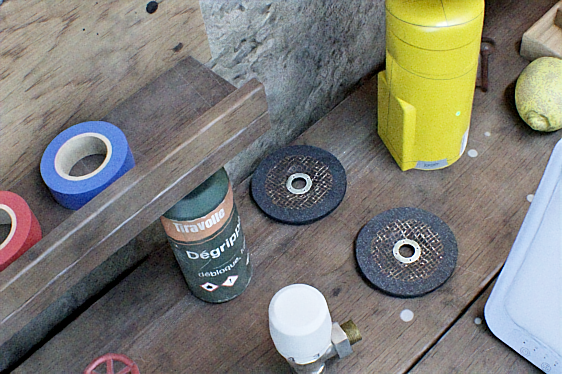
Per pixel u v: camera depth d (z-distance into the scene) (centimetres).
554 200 49.5
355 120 78.8
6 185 46.6
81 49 44.9
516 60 82.1
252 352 63.5
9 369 65.8
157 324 66.2
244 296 67.1
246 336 64.6
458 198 71.1
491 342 61.3
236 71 66.7
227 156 48.0
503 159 73.4
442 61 60.9
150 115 49.3
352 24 75.7
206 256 59.6
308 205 71.4
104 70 47.5
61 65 44.4
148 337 65.5
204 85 50.5
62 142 46.1
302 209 71.2
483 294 64.3
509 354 60.3
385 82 68.8
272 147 77.7
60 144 46.0
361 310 64.9
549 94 69.9
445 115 66.8
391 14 60.3
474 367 60.1
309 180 73.6
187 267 61.8
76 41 44.2
